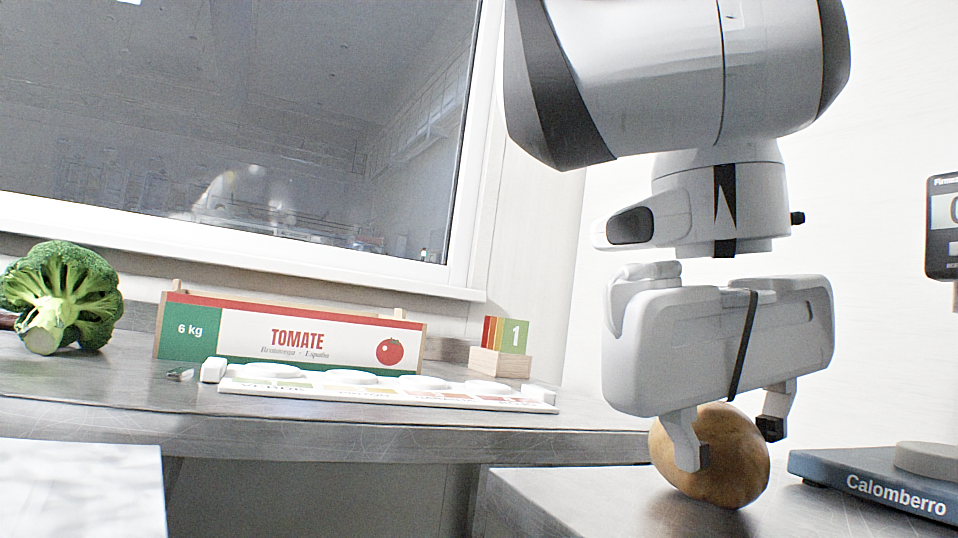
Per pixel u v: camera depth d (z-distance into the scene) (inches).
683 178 12.44
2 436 14.98
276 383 23.44
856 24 29.11
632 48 9.01
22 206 34.86
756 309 13.08
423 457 21.11
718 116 9.37
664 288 12.39
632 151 10.61
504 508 13.45
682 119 9.53
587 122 9.79
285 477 41.73
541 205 52.30
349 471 43.93
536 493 12.89
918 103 25.35
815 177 31.02
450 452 21.61
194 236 40.08
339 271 42.30
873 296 26.76
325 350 30.60
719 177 11.90
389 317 40.51
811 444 28.72
